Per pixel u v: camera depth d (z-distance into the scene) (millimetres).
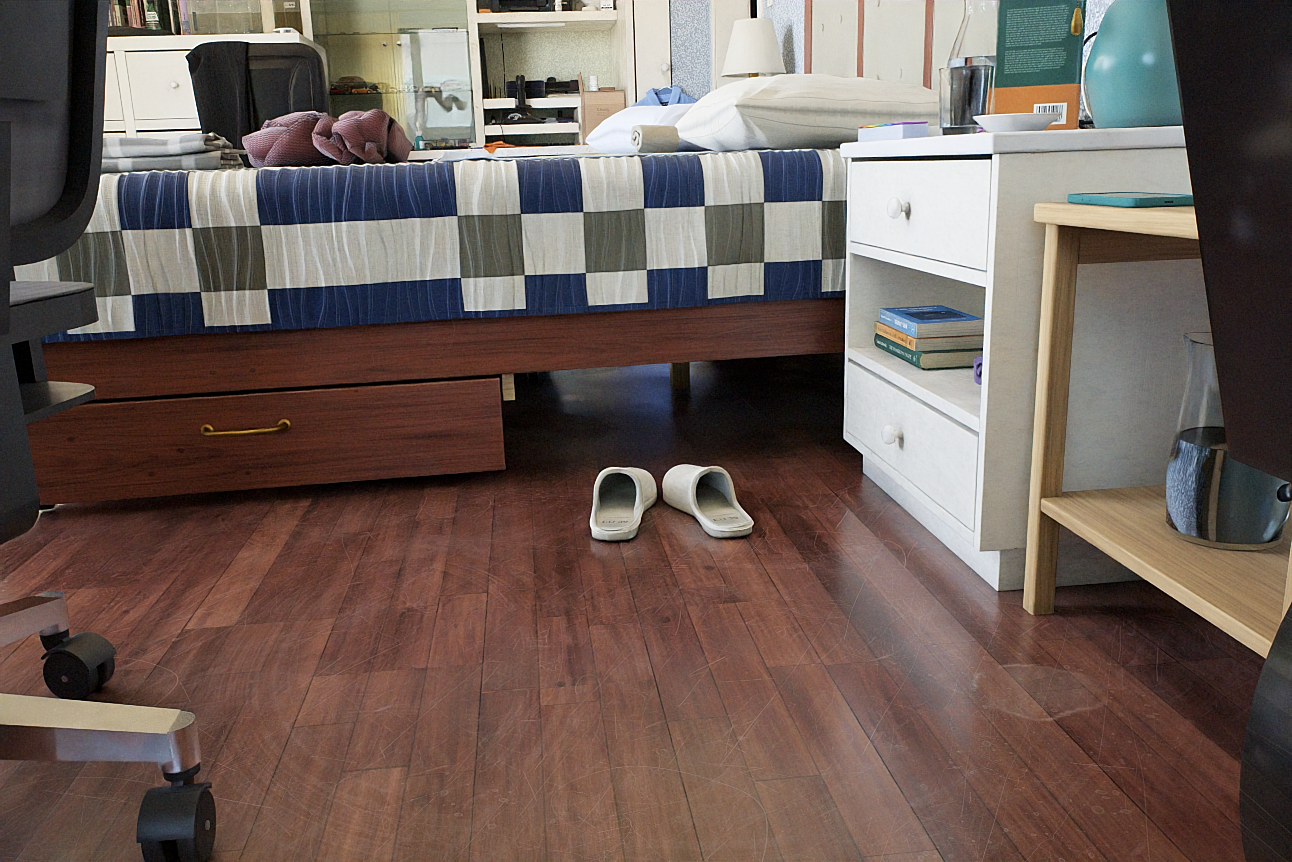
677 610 1360
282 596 1450
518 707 1130
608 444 2176
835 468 1954
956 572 1452
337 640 1308
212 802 912
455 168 1771
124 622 1383
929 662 1198
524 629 1320
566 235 1809
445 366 1853
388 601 1421
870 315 1849
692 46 5045
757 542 1591
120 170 1922
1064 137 1229
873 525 1647
